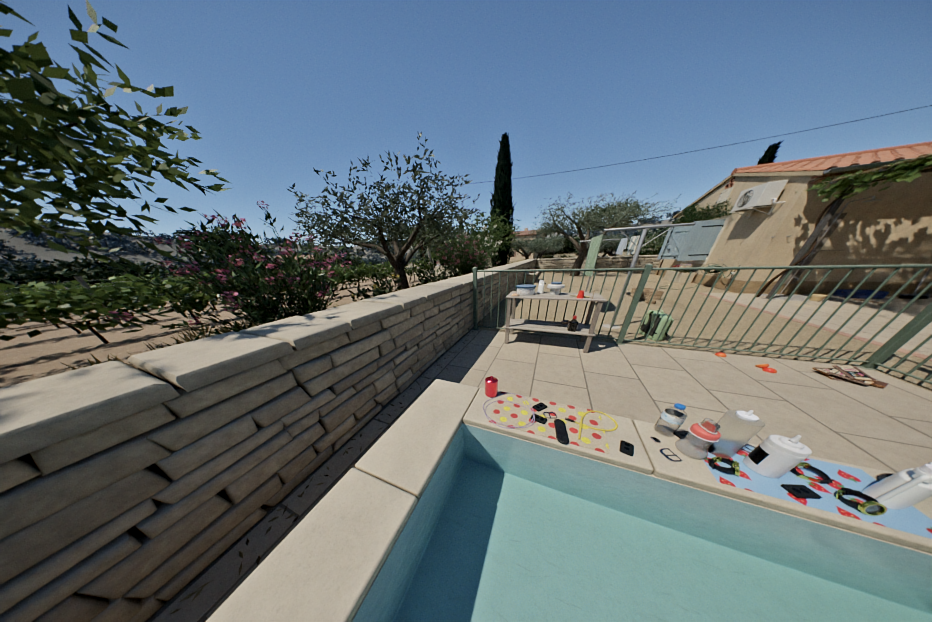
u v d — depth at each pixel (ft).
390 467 2.291
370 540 1.701
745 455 2.261
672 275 23.004
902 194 11.652
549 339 8.938
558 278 29.523
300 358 3.204
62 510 1.695
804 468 2.107
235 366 2.479
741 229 16.668
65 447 1.660
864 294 13.098
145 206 6.409
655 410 4.793
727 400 5.006
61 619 1.760
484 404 3.196
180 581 2.374
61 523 1.691
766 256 14.597
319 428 3.659
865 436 3.954
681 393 5.313
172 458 2.172
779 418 4.434
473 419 2.912
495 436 2.856
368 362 4.513
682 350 7.513
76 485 1.724
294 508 3.170
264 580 1.509
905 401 4.756
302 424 3.393
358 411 4.486
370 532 1.751
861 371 5.465
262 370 2.757
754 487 1.960
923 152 11.355
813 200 12.816
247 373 2.621
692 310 12.191
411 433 2.724
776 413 4.568
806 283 14.498
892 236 12.389
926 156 8.302
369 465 2.323
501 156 36.890
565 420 2.818
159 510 2.212
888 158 11.052
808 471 2.078
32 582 1.624
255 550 2.720
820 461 2.168
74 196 5.518
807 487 1.918
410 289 7.305
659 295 14.721
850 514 1.739
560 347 8.151
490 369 6.785
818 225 11.930
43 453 1.592
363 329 4.210
